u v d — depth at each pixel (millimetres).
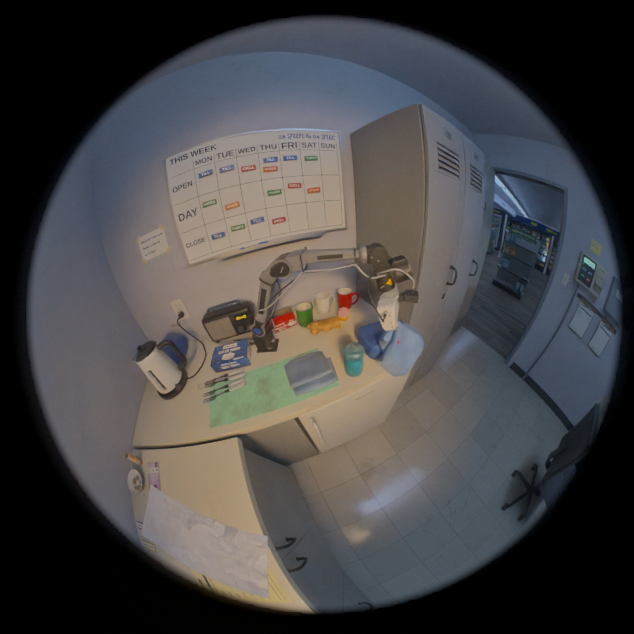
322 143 552
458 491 530
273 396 520
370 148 515
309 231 779
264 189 593
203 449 347
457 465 703
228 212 583
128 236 394
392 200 566
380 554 298
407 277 449
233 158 461
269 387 550
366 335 626
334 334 757
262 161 518
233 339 782
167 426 383
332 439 831
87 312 237
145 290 554
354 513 608
